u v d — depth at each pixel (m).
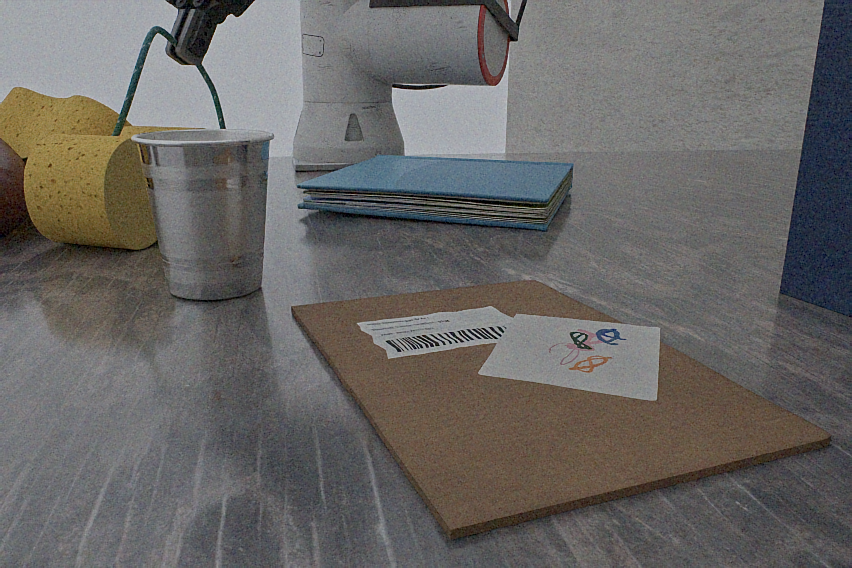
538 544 0.202
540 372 0.302
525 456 0.240
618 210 0.673
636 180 0.853
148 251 0.512
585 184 0.821
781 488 0.229
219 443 0.254
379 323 0.362
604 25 2.047
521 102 2.712
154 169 0.380
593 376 0.299
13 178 0.532
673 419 0.266
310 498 0.222
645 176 0.885
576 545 0.201
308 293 0.421
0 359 0.324
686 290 0.433
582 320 0.366
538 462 0.237
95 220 0.484
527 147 2.680
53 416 0.272
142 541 0.201
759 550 0.200
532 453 0.242
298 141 0.934
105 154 0.479
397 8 0.847
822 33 0.385
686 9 1.660
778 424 0.263
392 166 0.746
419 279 0.451
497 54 0.875
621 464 0.236
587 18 2.146
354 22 0.867
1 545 0.199
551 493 0.219
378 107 0.921
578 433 0.255
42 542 0.200
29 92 0.632
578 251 0.522
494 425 0.260
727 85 1.533
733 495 0.225
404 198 0.617
